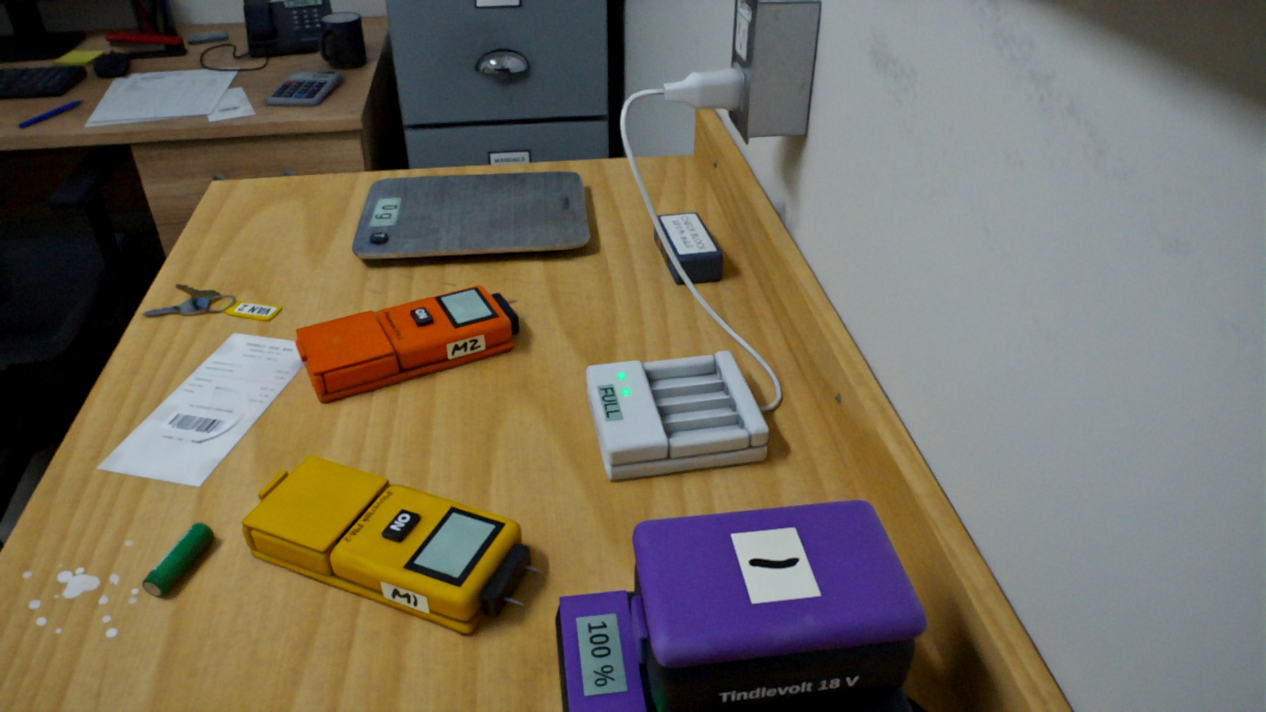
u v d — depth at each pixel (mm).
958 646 466
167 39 1914
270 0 2029
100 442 634
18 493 1872
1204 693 318
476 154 1782
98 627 503
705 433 623
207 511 579
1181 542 325
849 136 621
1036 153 399
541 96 1734
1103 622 375
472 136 1760
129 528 566
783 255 735
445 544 515
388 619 510
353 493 551
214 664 485
